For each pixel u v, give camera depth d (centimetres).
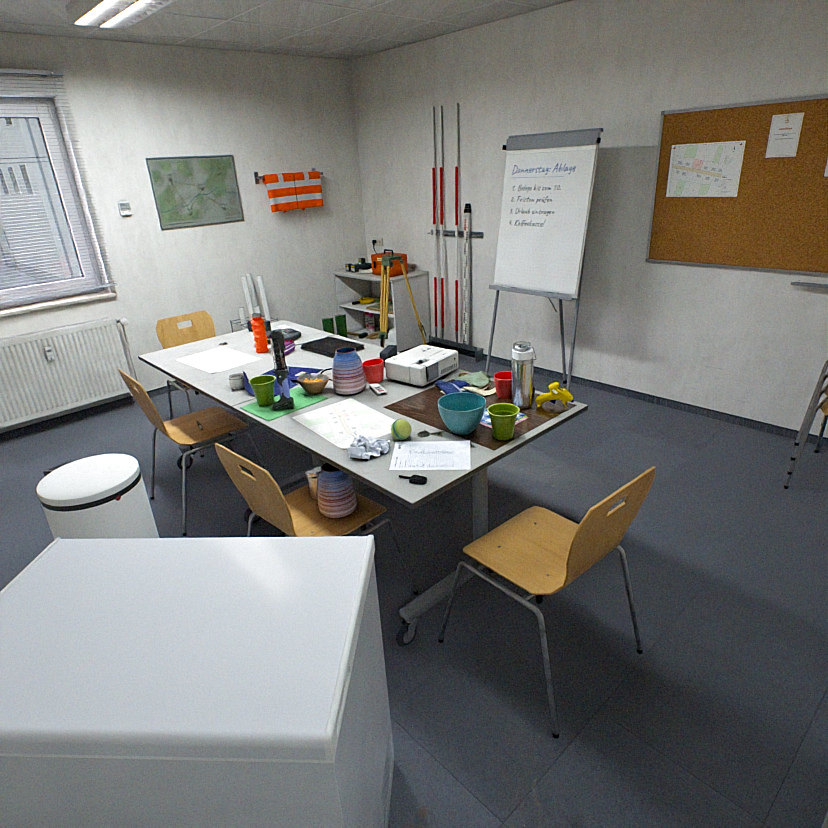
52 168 408.4
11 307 411.9
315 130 524.6
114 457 226.6
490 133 445.1
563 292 381.4
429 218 520.2
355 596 124.1
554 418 226.9
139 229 445.3
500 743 181.4
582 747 178.7
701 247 357.4
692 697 192.7
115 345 442.2
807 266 320.0
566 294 380.6
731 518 283.2
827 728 179.9
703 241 355.4
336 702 100.0
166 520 309.8
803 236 317.0
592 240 411.1
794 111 302.6
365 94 529.9
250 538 146.7
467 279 502.1
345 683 110.8
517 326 485.3
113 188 425.9
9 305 412.1
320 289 572.9
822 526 273.3
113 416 450.3
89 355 431.2
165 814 105.9
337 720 98.7
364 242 594.8
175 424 314.3
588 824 158.1
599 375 441.9
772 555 256.2
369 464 200.6
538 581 182.6
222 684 105.3
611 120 374.9
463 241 499.4
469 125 457.0
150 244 453.5
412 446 211.3
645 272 390.2
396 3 352.4
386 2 348.5
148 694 104.2
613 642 216.0
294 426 233.8
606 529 171.6
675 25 331.6
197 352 339.0
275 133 499.6
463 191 482.1
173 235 463.7
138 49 413.8
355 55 511.2
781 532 270.9
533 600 238.7
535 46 396.7
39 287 404.3
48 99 396.7
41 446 406.3
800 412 347.5
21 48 369.7
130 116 421.3
